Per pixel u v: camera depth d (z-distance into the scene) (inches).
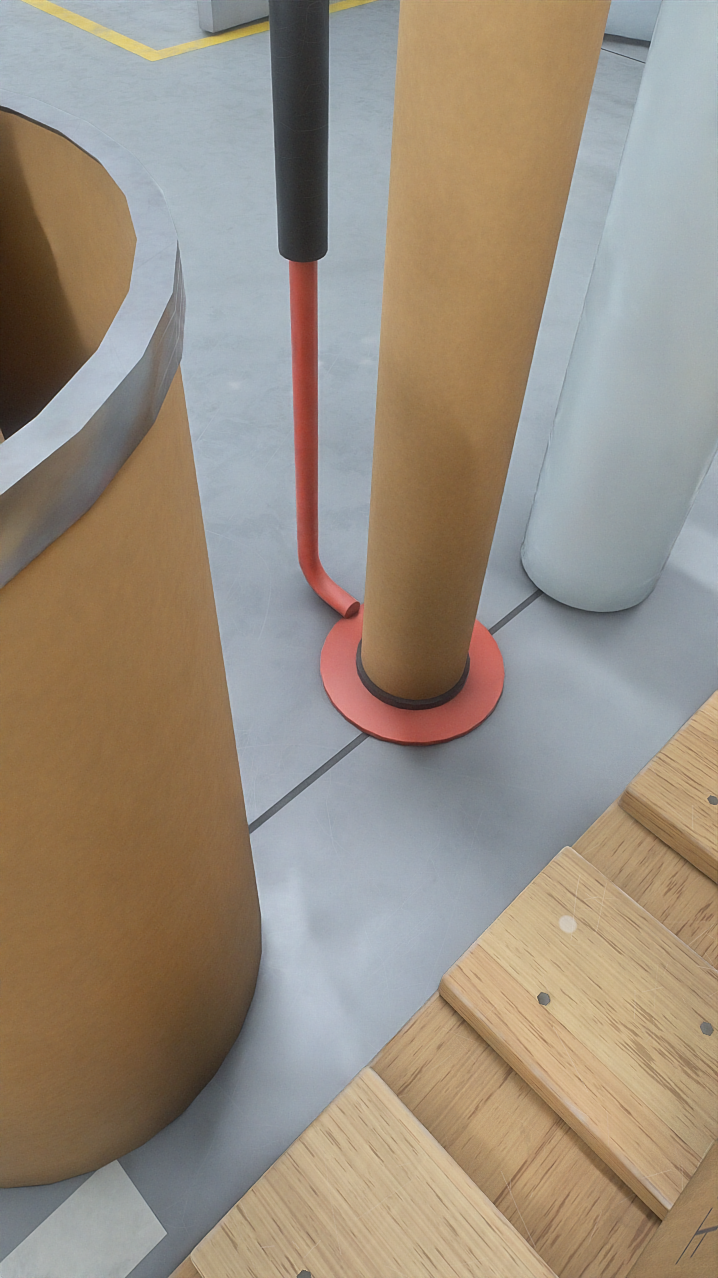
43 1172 17.28
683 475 24.18
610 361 22.20
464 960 15.99
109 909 10.97
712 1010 15.55
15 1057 11.89
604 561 26.77
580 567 27.32
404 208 15.23
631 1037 15.22
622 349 21.72
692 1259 10.74
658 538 26.17
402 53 13.75
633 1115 14.44
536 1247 13.96
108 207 9.87
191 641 10.51
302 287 20.68
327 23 16.63
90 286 11.45
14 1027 11.15
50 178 10.59
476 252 15.06
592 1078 14.78
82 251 11.08
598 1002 15.58
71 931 10.48
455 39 12.77
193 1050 17.30
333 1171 13.81
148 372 7.27
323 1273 12.98
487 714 26.05
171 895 12.55
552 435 25.95
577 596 28.26
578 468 24.98
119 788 9.70
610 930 16.43
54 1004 11.44
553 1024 15.32
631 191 19.62
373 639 24.76
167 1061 16.33
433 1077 15.51
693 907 17.66
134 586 8.42
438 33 12.87
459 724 25.77
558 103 13.43
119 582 8.08
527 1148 14.85
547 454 26.52
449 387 17.26
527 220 14.78
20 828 8.49
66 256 11.41
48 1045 12.17
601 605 28.34
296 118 17.56
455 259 15.23
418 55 13.34
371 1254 13.14
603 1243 14.02
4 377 13.96
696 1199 12.58
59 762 8.41
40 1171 17.14
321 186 18.81
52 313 12.47
